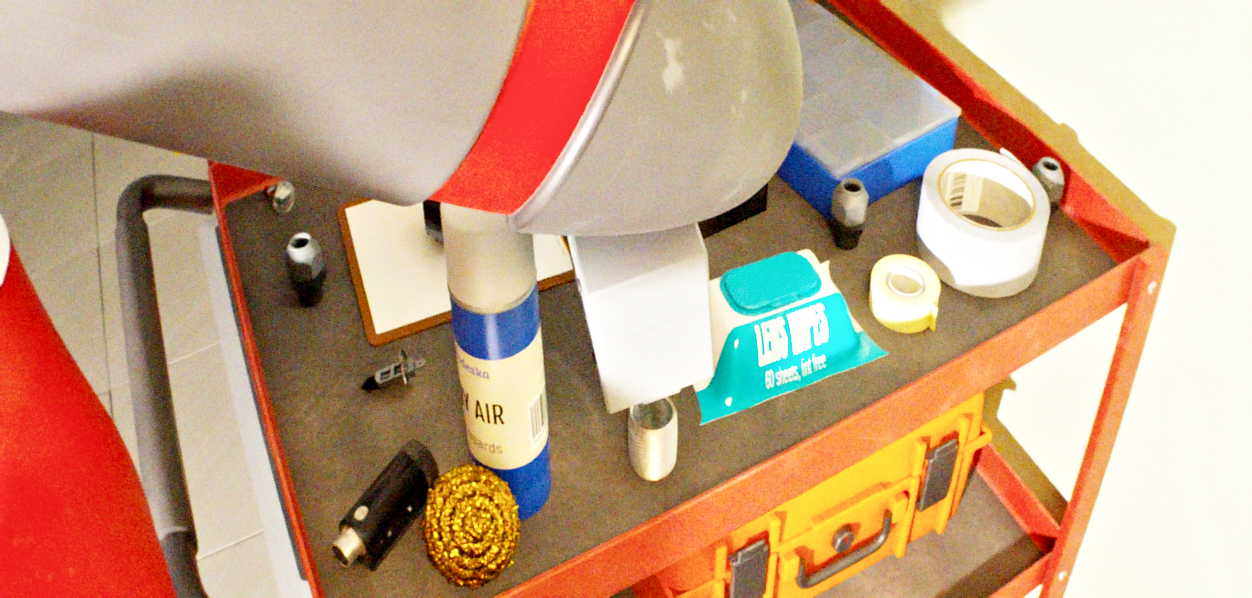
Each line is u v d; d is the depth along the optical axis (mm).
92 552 374
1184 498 886
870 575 1024
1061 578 992
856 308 813
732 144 298
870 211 894
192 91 201
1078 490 924
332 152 231
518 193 271
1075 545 975
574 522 680
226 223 897
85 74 187
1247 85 718
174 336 2040
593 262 489
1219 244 787
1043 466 1076
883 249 860
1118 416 885
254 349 787
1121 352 833
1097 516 1010
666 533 643
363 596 640
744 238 871
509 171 261
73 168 2472
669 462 699
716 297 759
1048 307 756
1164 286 859
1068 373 1007
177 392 1934
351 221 888
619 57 255
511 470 654
